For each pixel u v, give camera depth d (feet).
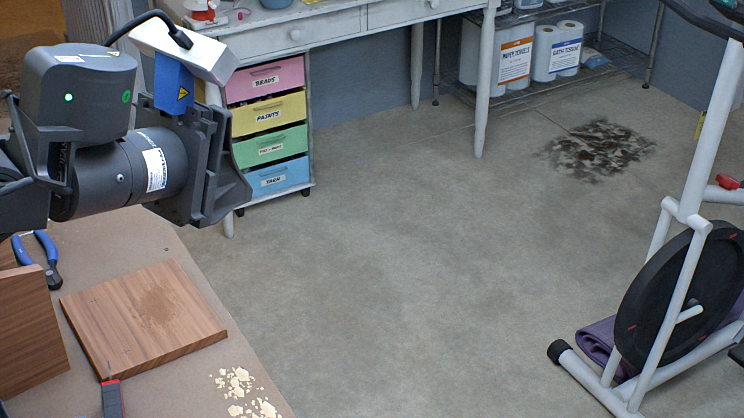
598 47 12.486
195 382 3.746
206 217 2.307
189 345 3.866
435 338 8.228
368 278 8.954
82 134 1.946
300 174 9.907
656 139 11.252
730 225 6.818
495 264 9.142
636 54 12.276
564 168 10.680
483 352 8.075
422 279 8.940
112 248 4.518
